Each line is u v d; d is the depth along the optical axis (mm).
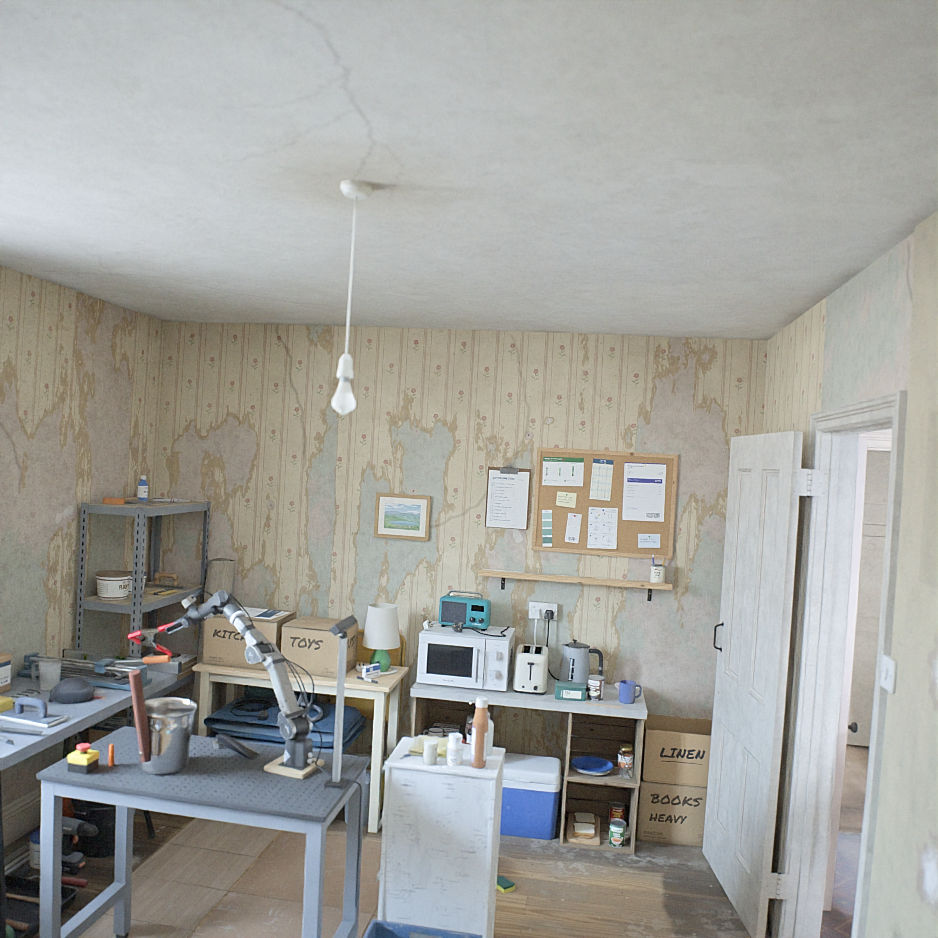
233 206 2367
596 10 1232
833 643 3050
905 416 2205
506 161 1898
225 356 4609
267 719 3999
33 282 3527
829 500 3042
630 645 4258
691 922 3245
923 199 1948
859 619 5537
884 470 5522
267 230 2613
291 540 4546
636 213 2228
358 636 4471
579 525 4289
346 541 4497
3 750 2658
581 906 3337
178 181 2159
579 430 4301
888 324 2387
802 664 3074
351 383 4494
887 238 2287
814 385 3195
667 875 3635
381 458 4467
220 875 3404
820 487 3058
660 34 1290
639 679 4251
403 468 4448
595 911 3303
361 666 4148
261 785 2502
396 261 2945
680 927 3205
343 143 1840
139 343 4408
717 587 4190
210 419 4622
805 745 3065
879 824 2158
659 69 1407
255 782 2522
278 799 2408
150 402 4558
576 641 4139
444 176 2025
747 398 4168
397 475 4453
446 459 4411
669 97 1513
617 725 4268
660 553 4225
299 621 4137
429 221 2422
